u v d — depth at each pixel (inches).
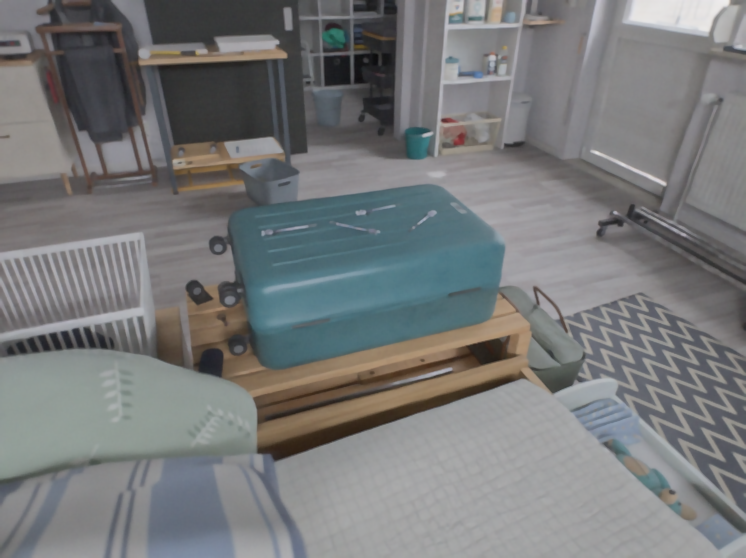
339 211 54.54
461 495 38.86
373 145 161.36
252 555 17.95
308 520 36.59
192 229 111.62
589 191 131.73
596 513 37.95
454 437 42.99
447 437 42.93
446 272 48.59
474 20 136.98
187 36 127.35
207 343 52.27
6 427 25.09
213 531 18.72
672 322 84.80
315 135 169.54
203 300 58.35
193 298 58.46
